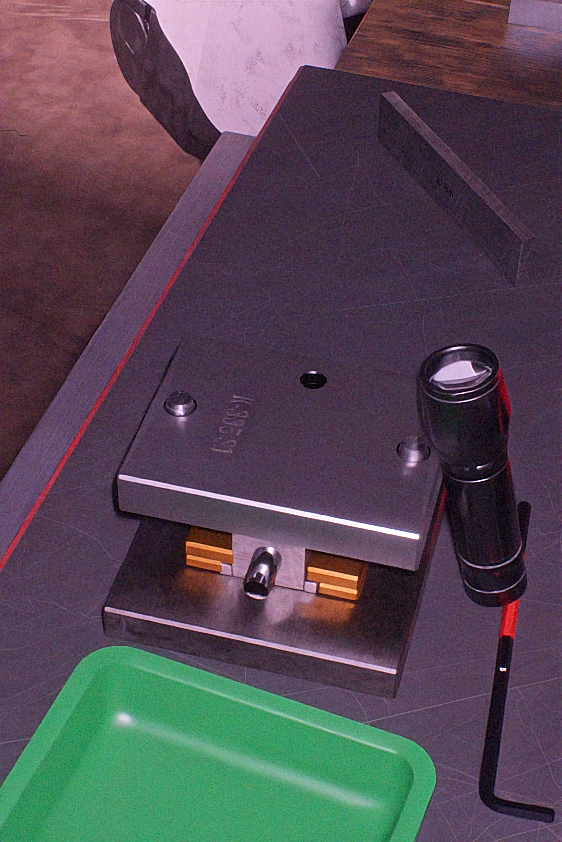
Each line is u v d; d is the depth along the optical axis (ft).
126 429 2.437
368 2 7.704
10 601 2.184
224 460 2.073
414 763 1.887
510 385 2.528
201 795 1.953
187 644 2.106
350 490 2.038
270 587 2.057
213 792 1.957
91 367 2.684
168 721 2.012
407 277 2.724
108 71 9.453
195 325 2.620
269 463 2.071
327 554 2.117
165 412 2.137
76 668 1.979
